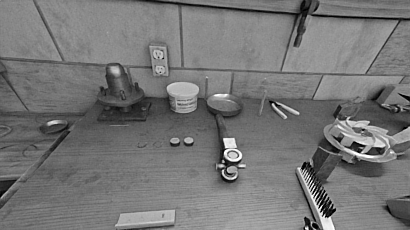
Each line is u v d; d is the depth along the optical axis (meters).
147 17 0.587
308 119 0.705
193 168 0.464
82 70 0.663
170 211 0.360
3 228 0.326
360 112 0.786
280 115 0.706
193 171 0.456
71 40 0.603
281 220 0.373
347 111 0.703
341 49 0.733
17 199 0.367
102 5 0.557
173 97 0.631
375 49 0.753
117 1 0.555
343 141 0.495
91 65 0.659
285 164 0.501
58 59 0.634
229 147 0.423
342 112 0.706
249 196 0.412
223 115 0.650
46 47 0.609
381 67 0.809
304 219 0.357
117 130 0.558
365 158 0.474
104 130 0.553
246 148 0.541
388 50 0.764
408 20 0.702
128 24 0.593
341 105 0.709
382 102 0.852
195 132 0.582
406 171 0.519
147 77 0.706
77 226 0.334
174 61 0.681
